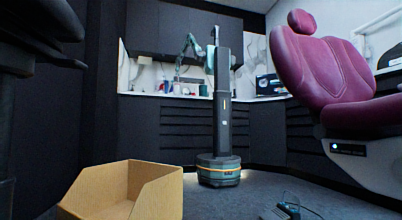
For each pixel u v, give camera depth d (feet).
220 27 8.663
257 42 10.615
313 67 2.593
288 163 6.747
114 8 5.683
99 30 4.402
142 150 6.447
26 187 2.503
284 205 3.473
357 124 1.584
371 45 5.371
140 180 4.043
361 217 3.516
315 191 5.033
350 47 2.966
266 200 4.334
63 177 3.464
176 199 3.167
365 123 1.526
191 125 7.163
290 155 6.654
